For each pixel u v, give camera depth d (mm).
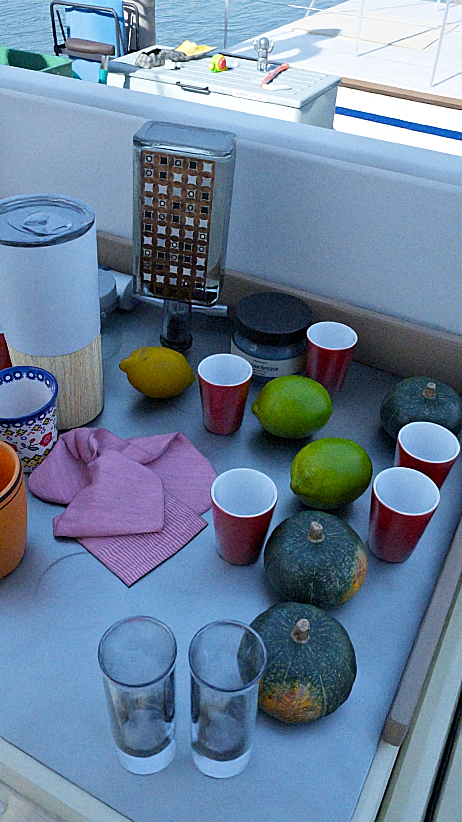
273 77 2967
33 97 753
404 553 506
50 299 520
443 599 456
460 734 622
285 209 680
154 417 634
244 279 721
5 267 503
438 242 624
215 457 596
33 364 562
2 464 488
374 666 450
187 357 709
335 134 658
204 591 490
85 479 561
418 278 654
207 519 542
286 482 576
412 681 410
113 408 642
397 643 463
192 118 685
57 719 415
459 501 567
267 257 722
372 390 678
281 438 618
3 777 410
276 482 576
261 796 386
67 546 516
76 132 750
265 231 705
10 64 2920
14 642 453
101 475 535
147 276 640
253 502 513
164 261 627
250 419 637
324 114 3040
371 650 459
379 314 674
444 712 635
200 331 748
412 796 576
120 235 802
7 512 448
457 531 504
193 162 564
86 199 796
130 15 3470
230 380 621
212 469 581
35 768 396
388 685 440
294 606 428
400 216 628
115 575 498
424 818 575
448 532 540
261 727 416
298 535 472
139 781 389
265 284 713
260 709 425
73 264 513
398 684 441
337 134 659
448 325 666
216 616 474
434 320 670
